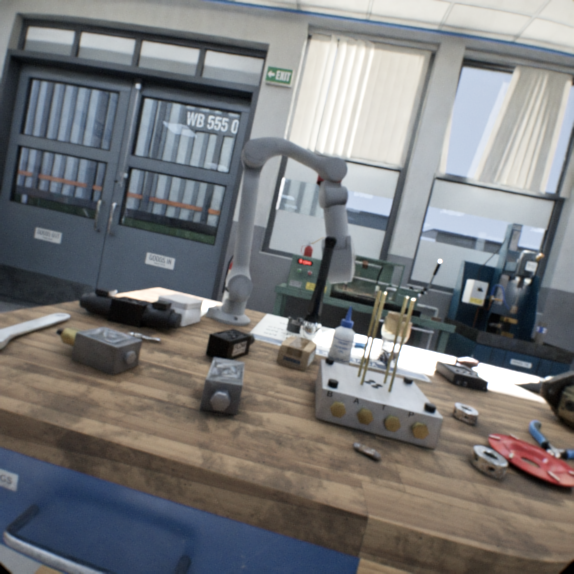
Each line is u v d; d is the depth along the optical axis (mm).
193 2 2677
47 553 280
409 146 2645
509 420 541
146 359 466
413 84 2566
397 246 2603
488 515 288
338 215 818
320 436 361
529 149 2497
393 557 256
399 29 2510
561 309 2491
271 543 299
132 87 2909
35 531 327
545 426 549
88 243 3041
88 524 319
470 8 2205
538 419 577
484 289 2264
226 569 305
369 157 2635
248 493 267
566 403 568
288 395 451
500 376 854
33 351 413
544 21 2148
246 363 540
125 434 291
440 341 2066
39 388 334
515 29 2287
